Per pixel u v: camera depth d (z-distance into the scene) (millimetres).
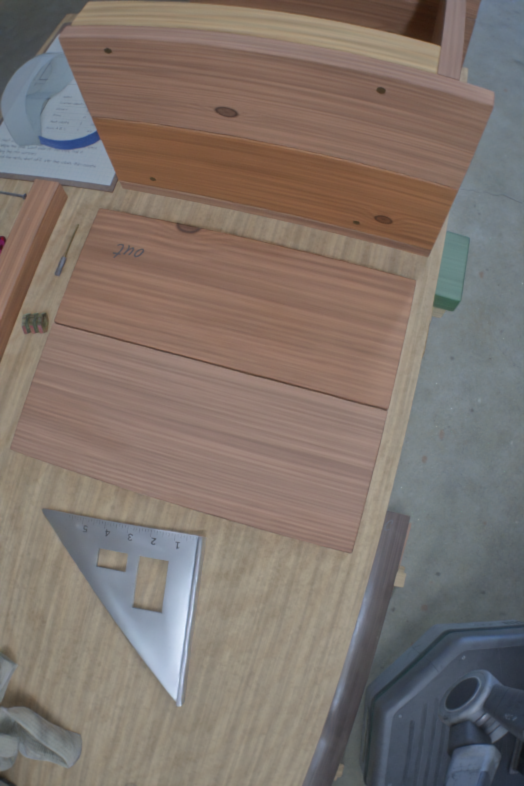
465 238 715
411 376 657
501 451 1402
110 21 458
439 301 713
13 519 636
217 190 678
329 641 593
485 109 425
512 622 1223
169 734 573
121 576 609
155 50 461
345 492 612
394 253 693
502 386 1441
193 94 515
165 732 574
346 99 470
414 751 1016
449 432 1419
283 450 625
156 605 609
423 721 1031
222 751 567
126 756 566
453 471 1397
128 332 662
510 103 1654
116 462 628
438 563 1347
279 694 581
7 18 1876
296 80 463
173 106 540
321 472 618
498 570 1334
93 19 461
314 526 605
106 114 575
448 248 712
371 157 540
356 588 606
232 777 558
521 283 1504
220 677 588
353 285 665
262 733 571
